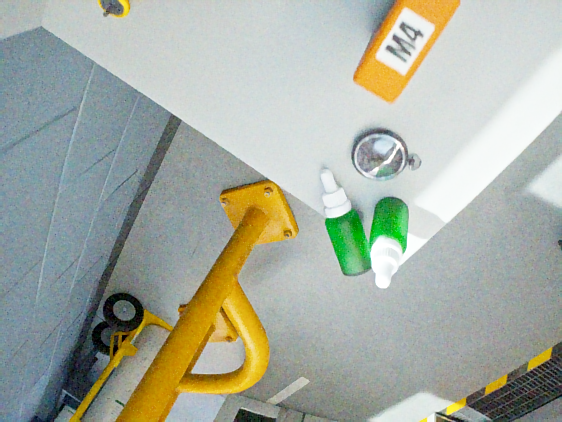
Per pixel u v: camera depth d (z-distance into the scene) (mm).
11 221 673
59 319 1454
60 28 397
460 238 1369
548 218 1238
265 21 344
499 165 350
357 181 399
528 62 300
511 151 341
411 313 1596
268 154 410
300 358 1918
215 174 1509
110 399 1693
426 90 337
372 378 1862
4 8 333
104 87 713
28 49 449
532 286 1382
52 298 1208
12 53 425
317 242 1541
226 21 352
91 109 719
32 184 674
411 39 210
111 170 1047
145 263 1869
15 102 490
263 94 379
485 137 342
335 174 401
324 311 1714
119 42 389
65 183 810
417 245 416
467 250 1385
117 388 1743
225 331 1909
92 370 2626
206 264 1759
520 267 1358
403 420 1982
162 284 1911
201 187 1557
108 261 1717
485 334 1552
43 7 385
